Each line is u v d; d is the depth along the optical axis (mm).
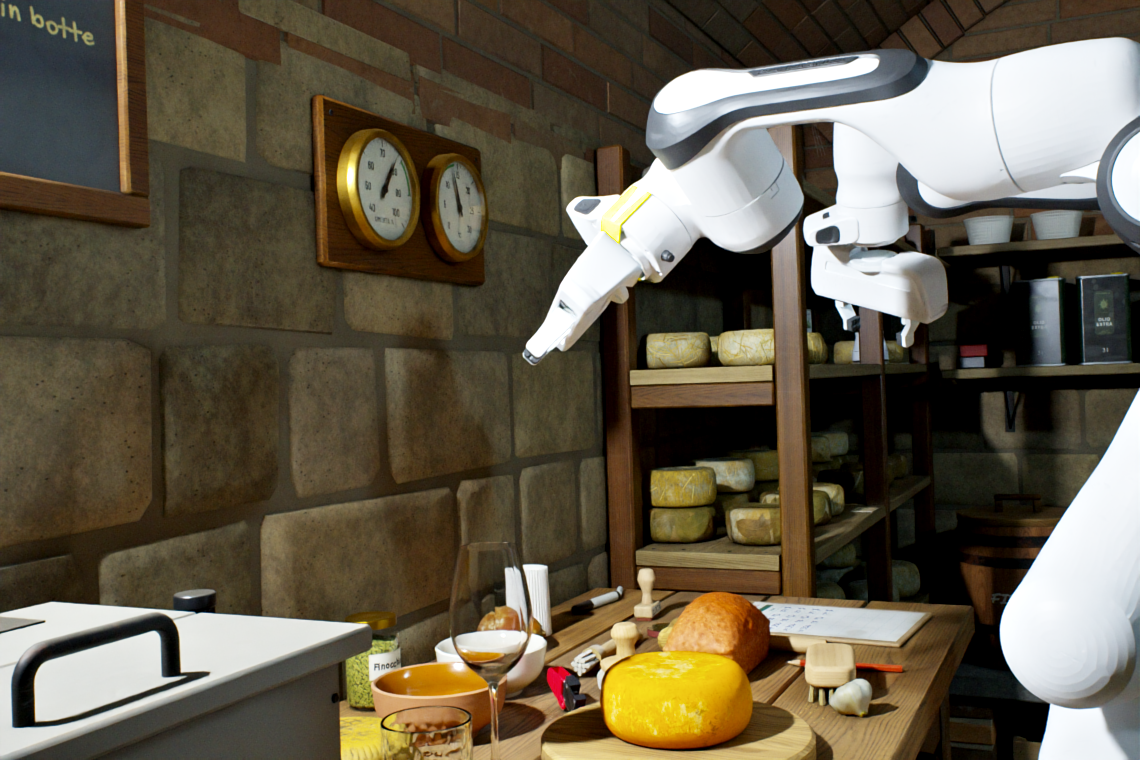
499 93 1846
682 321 2619
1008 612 819
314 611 1368
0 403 988
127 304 1123
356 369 1464
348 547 1432
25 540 1007
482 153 1786
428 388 1619
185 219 1198
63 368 1049
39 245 1031
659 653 1209
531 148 1944
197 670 674
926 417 3472
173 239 1187
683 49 2695
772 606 1854
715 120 987
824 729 1224
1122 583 785
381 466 1514
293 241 1355
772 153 1041
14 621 832
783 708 1307
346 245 1428
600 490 2158
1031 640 794
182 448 1182
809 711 1292
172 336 1181
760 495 2459
